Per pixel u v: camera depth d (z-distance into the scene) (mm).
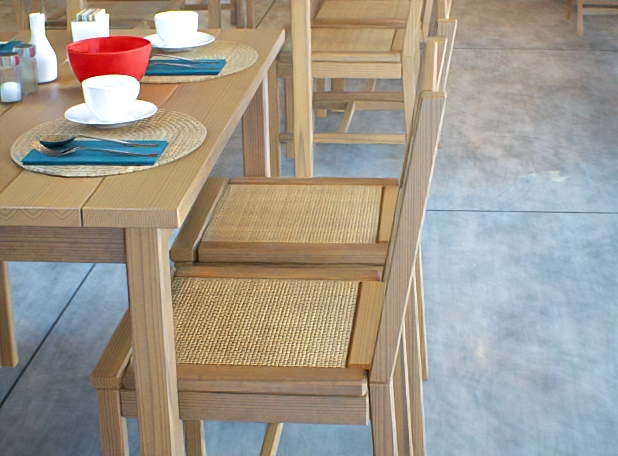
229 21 6933
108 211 1797
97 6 4930
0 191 1878
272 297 2281
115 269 3660
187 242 2533
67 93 2406
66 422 2824
